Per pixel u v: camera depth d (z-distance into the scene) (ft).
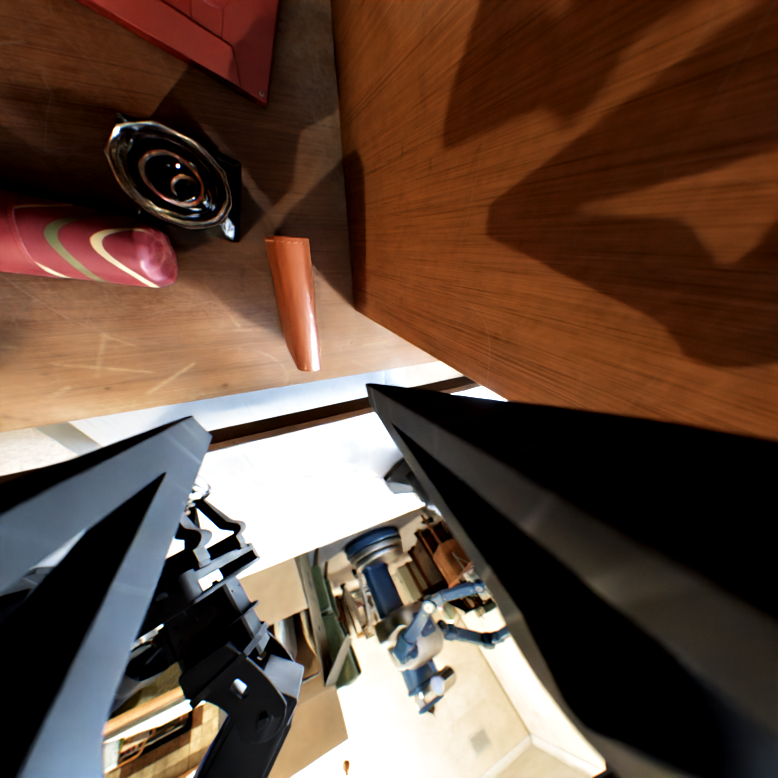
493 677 11.853
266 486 1.191
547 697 8.461
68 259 0.433
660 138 0.177
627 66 0.180
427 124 0.351
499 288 0.329
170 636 0.638
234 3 0.413
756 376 0.172
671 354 0.205
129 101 0.451
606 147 0.202
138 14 0.388
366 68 0.428
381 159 0.469
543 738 9.607
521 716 10.758
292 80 0.503
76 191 0.492
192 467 0.197
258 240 0.647
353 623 12.547
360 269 0.713
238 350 0.810
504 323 0.339
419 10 0.309
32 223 0.399
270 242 0.533
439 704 11.126
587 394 0.273
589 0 0.186
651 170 0.185
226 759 0.535
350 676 5.417
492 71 0.258
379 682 11.646
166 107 0.469
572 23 0.197
